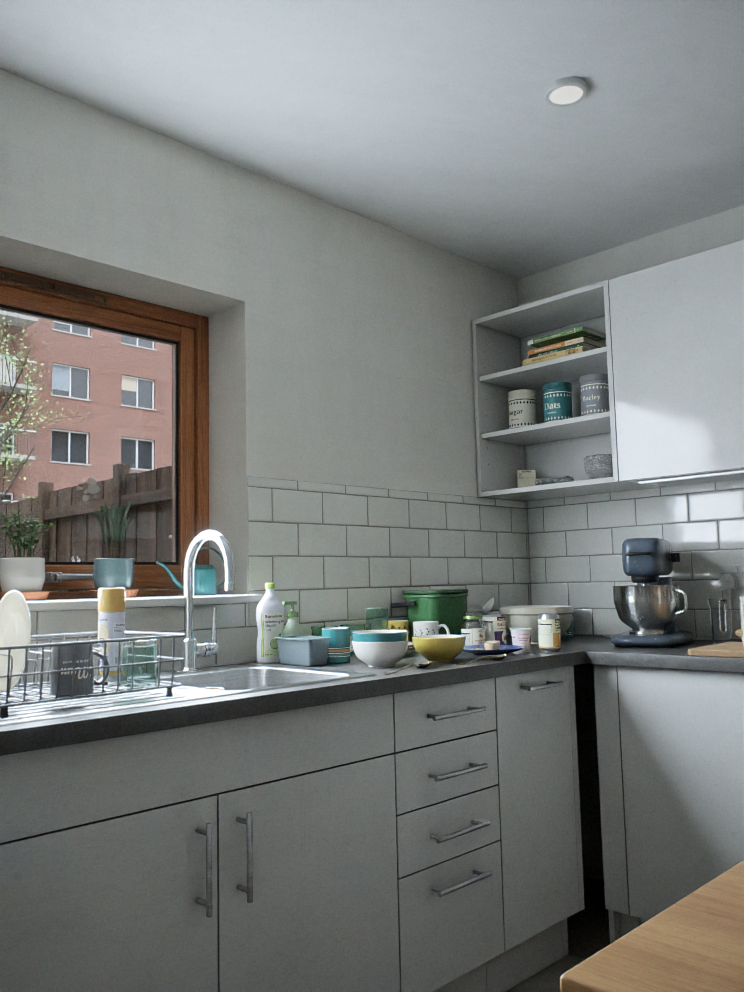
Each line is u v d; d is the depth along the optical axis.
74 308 2.342
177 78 2.098
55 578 2.195
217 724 1.643
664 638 2.578
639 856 2.418
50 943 1.380
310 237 2.727
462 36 1.961
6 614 1.706
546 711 2.434
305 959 1.745
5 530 1.995
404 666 2.185
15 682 1.610
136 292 2.416
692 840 2.312
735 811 2.234
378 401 2.887
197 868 1.585
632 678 2.463
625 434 2.798
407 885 1.974
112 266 2.217
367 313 2.886
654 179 2.689
